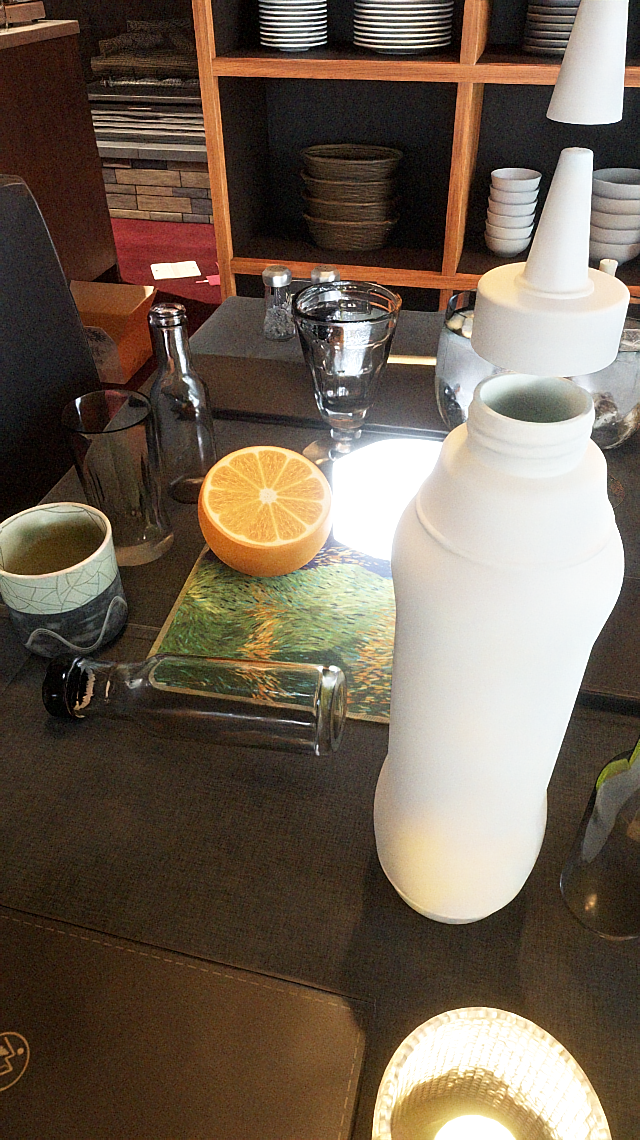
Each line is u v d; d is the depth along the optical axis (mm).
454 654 250
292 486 552
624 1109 318
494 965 362
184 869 400
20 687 498
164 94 3560
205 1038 328
